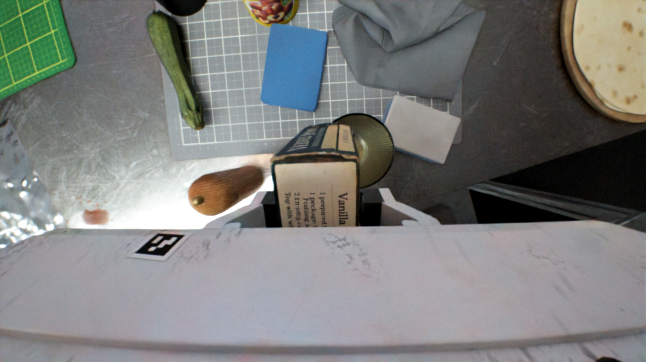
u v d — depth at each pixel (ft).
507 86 1.169
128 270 0.187
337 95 1.165
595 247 0.195
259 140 1.193
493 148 1.213
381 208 0.349
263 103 1.168
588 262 0.180
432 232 0.225
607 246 0.195
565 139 1.207
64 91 1.158
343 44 1.078
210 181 0.761
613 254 0.186
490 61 1.151
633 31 1.070
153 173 1.222
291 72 1.091
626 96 1.117
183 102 1.065
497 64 1.153
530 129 1.199
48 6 1.088
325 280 0.176
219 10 1.104
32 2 1.082
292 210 0.307
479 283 0.168
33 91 1.155
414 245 0.208
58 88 1.155
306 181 0.292
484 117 1.190
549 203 2.168
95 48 1.130
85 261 0.196
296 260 0.195
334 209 0.304
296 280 0.176
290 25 1.069
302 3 1.103
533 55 1.147
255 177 1.106
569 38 1.091
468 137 1.204
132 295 0.164
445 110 1.177
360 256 0.198
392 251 0.202
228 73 1.147
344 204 0.301
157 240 0.221
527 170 4.208
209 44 1.127
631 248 0.189
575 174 4.215
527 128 1.199
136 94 1.165
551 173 4.218
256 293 0.166
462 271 0.179
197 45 1.127
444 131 1.073
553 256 0.188
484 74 1.160
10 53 1.117
